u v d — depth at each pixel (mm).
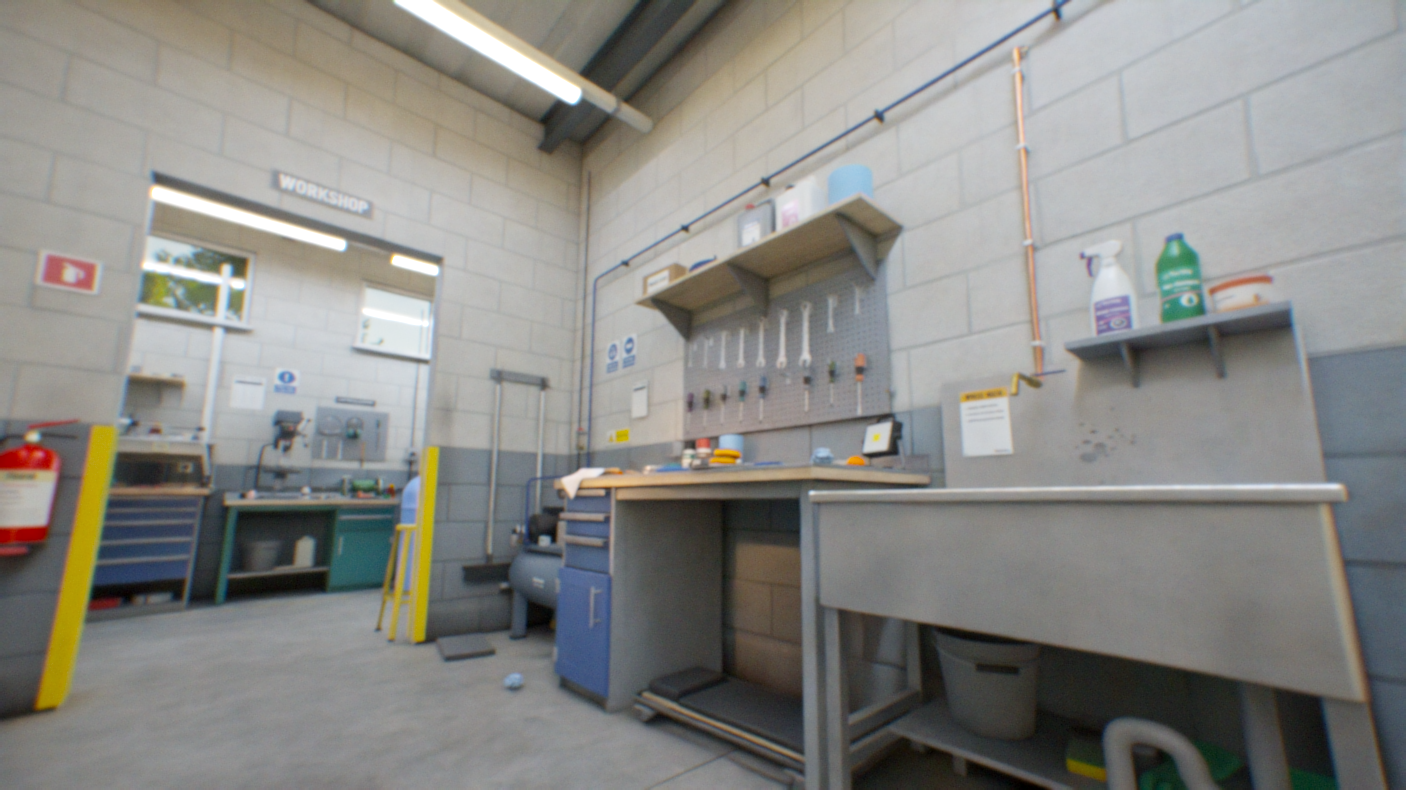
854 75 2243
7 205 2219
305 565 4757
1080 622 866
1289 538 715
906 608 1081
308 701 2171
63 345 2267
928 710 1428
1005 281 1719
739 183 2710
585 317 3778
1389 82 1202
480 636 3062
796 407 2275
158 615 3903
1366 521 1156
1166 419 1381
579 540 2238
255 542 4688
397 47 3252
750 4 2785
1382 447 1151
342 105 3022
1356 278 1199
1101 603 849
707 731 1700
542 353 3690
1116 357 1470
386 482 5510
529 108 3726
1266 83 1334
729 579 2497
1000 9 1822
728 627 2473
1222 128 1380
